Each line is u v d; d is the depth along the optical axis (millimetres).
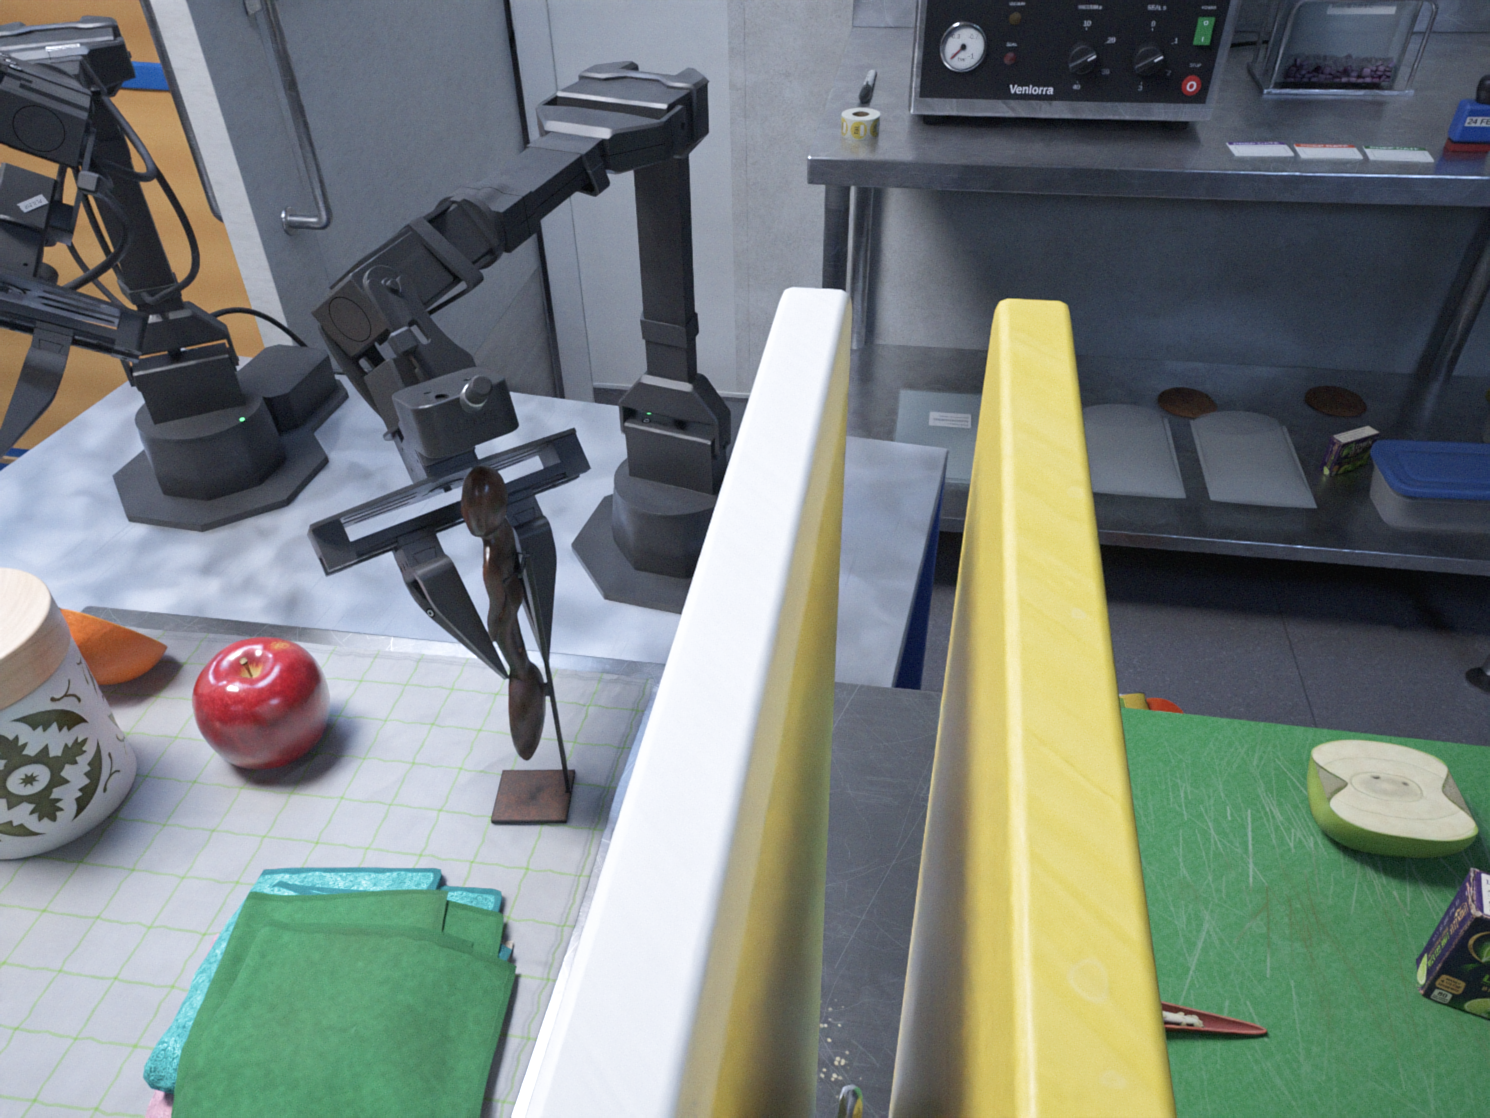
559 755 726
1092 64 1541
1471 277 2173
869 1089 556
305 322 1587
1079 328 2411
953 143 1606
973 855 153
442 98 1959
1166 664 2060
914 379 2344
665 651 1006
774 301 2487
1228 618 2154
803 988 266
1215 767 693
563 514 1170
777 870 165
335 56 1610
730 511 157
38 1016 595
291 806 698
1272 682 2021
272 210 1488
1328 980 584
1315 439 2138
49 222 706
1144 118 1595
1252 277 2286
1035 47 1559
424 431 515
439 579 588
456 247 656
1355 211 2178
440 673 786
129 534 1155
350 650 806
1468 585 2217
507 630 595
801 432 172
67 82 759
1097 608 140
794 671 164
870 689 768
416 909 607
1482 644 2089
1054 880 109
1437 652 2074
